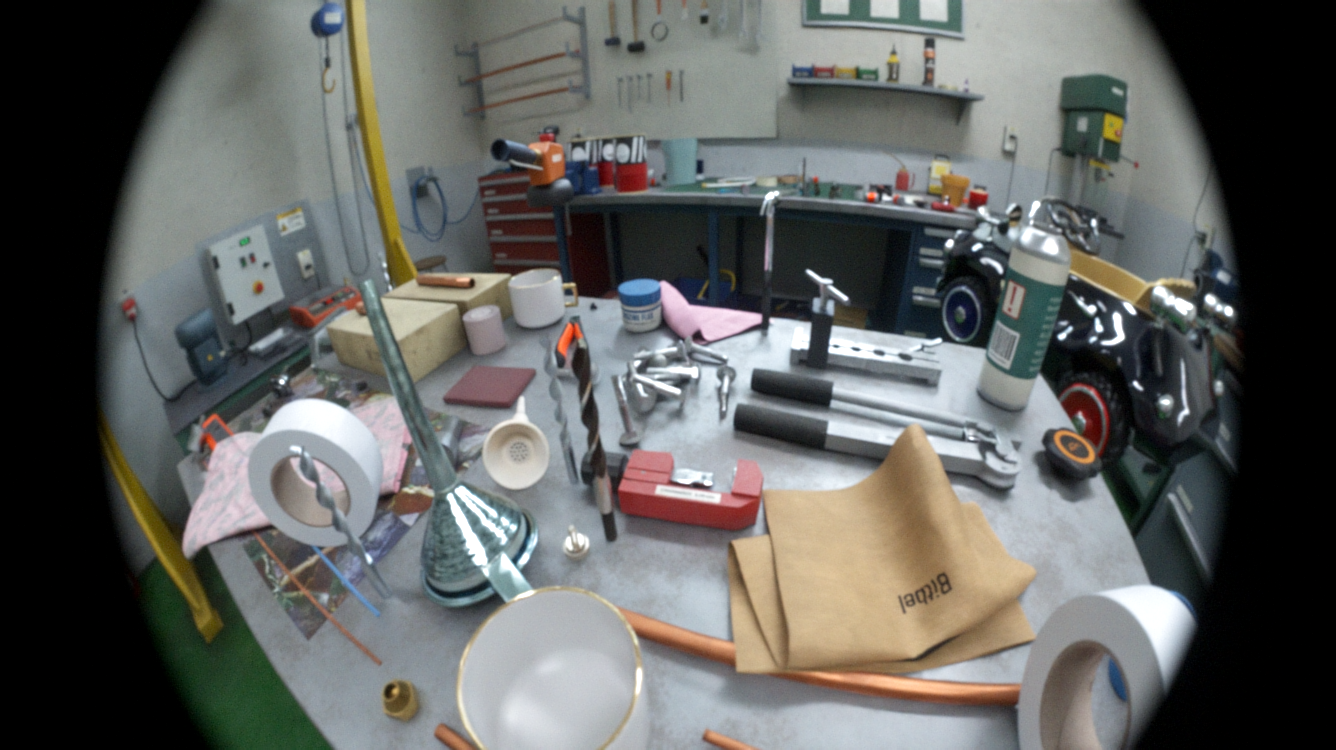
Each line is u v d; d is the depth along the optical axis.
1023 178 1.720
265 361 1.217
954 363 0.484
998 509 0.286
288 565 0.259
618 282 2.928
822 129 2.063
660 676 0.215
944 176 1.554
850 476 0.339
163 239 1.008
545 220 2.455
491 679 0.178
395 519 0.313
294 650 0.200
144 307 0.959
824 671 0.196
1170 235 1.101
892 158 1.986
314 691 0.180
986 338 0.985
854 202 1.558
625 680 0.206
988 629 0.205
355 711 0.177
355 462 0.265
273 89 1.376
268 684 0.764
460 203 2.850
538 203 0.520
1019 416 0.382
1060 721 0.127
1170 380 0.452
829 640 0.197
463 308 0.584
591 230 2.688
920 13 1.568
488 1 2.324
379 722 0.176
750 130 2.183
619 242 2.819
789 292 2.569
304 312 1.453
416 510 0.323
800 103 2.042
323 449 0.250
